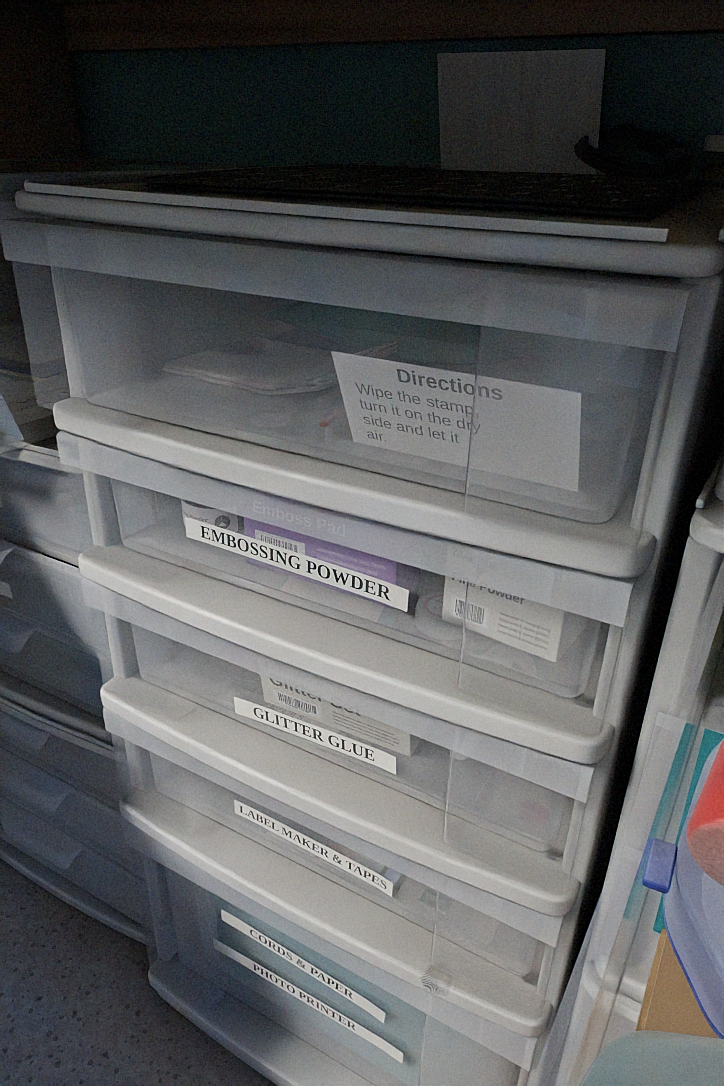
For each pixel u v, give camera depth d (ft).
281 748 1.527
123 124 2.722
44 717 2.003
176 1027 2.088
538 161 1.776
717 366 1.347
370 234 0.923
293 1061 1.933
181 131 2.617
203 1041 2.057
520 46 2.014
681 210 1.112
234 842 1.731
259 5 2.240
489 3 1.946
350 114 2.307
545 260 0.846
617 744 1.146
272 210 0.977
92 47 2.577
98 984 2.188
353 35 2.142
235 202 0.999
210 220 1.026
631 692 1.131
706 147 1.622
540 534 0.987
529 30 1.926
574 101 1.666
